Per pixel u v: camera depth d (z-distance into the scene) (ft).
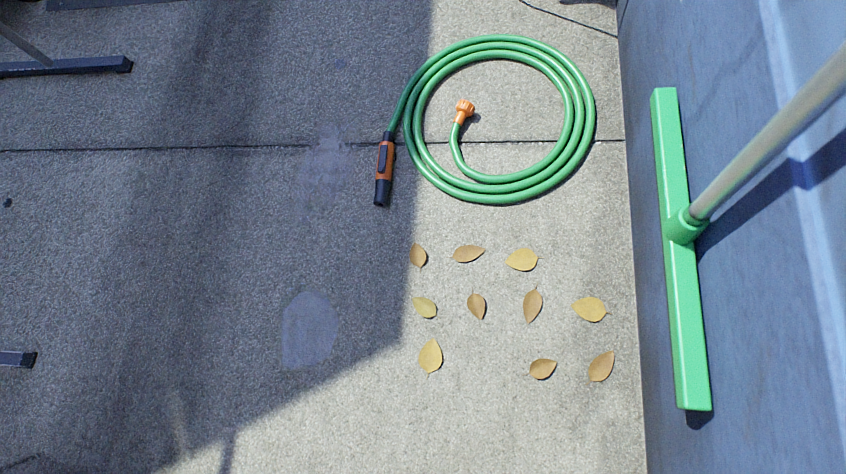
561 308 2.790
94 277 3.377
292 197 3.329
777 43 1.336
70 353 3.210
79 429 3.023
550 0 3.531
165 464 2.862
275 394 2.894
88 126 3.860
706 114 1.763
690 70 1.930
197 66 3.883
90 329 3.245
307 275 3.117
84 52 4.153
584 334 2.721
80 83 4.035
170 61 3.951
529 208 3.023
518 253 2.927
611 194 2.967
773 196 1.300
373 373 2.841
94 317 3.271
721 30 1.645
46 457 2.997
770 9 1.375
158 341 3.134
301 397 2.863
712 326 1.680
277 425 2.831
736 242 1.510
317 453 2.743
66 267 3.443
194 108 3.741
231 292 3.165
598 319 2.721
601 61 3.290
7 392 3.190
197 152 3.594
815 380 1.108
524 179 3.044
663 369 2.209
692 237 1.717
